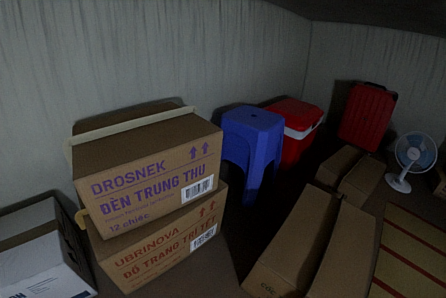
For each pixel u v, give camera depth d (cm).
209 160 48.5
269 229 70.0
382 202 65.7
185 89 84.3
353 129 108.4
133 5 57.0
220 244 67.2
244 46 95.2
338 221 43.7
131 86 69.5
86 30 52.5
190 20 71.4
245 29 90.7
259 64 109.0
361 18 80.3
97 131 45.4
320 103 154.4
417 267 32.0
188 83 83.9
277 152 83.5
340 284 28.1
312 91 158.5
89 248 67.0
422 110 73.7
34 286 33.3
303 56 144.4
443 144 61.8
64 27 48.3
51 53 49.3
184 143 41.5
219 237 70.2
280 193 87.6
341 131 117.9
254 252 61.8
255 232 69.9
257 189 77.3
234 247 65.2
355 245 35.2
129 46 62.7
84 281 43.6
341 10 76.3
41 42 46.2
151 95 75.9
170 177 43.7
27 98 49.9
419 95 73.7
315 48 141.2
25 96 49.3
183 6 67.1
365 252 32.3
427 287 24.0
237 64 97.4
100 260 37.0
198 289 52.0
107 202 37.4
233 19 83.5
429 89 65.9
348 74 122.0
